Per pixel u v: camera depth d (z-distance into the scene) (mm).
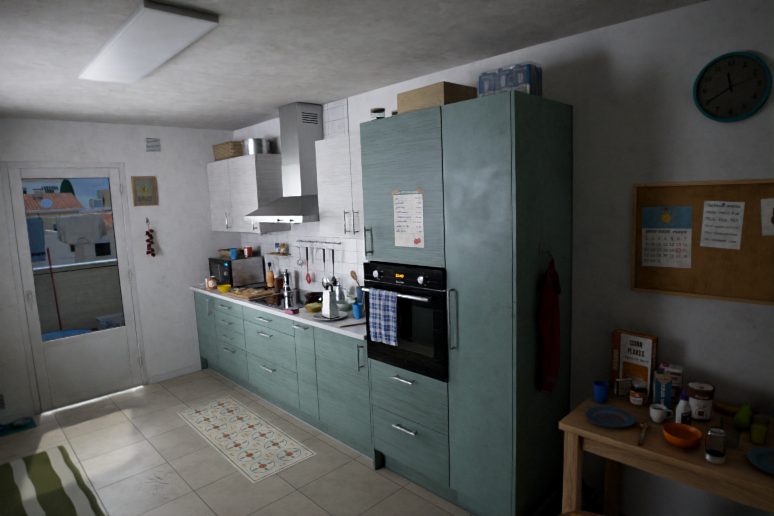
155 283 4466
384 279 2617
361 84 3172
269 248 4649
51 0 1626
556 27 2176
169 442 3337
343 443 3239
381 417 2809
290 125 3705
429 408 2509
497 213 2068
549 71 2405
